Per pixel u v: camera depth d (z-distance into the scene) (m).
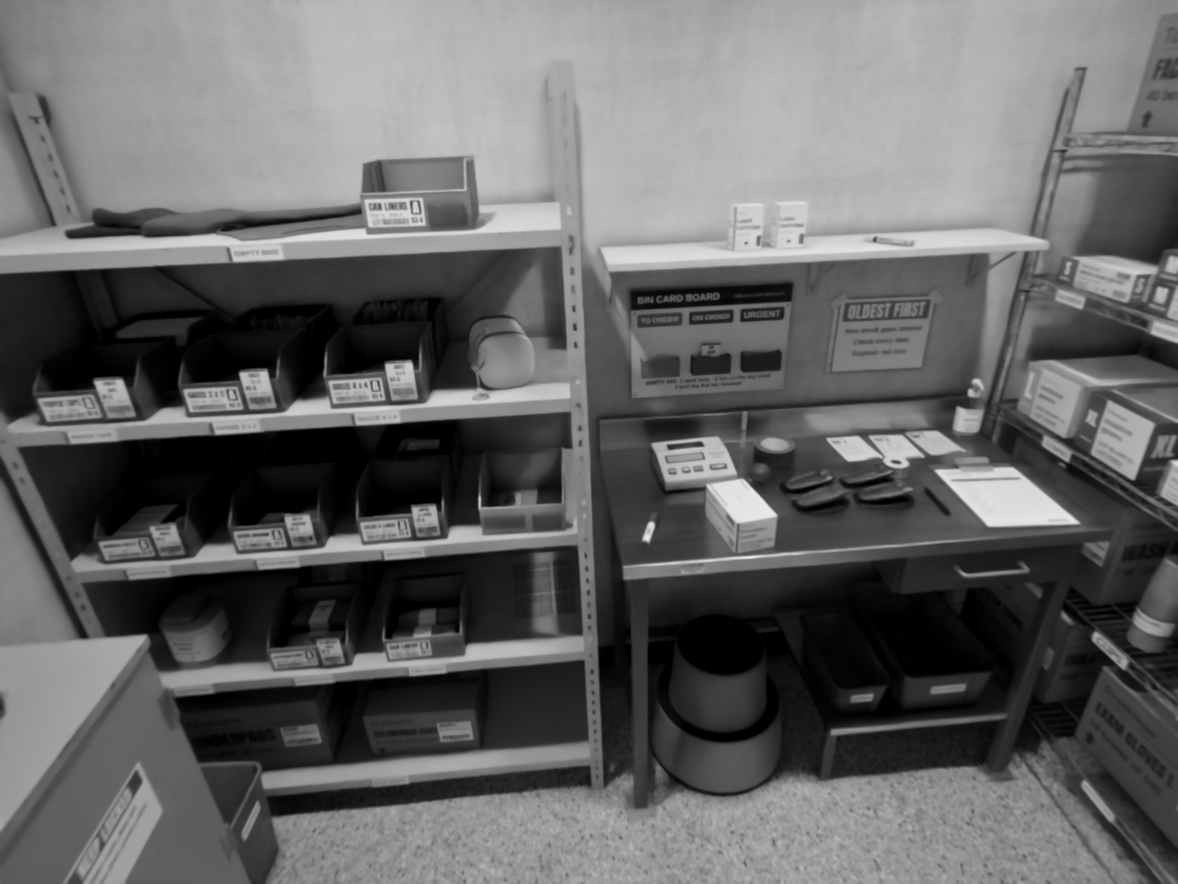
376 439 1.954
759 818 1.888
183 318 1.680
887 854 1.786
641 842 1.837
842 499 1.707
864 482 1.754
